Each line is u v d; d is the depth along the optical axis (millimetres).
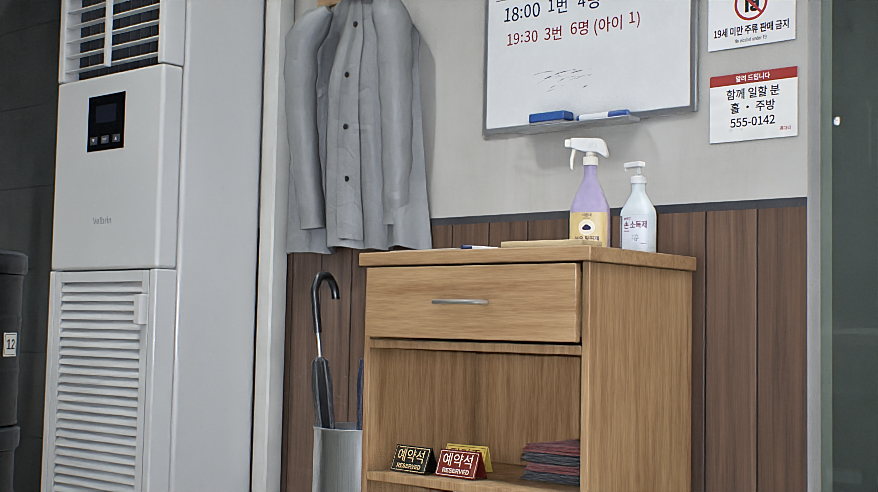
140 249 3308
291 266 3497
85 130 3521
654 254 2489
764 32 2569
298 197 3335
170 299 3289
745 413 2545
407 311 2605
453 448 2737
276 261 3473
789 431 2479
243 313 3479
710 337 2609
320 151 3389
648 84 2738
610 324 2375
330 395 2974
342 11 3350
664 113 2706
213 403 3389
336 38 3374
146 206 3303
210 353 3386
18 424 4397
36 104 4459
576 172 2865
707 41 2660
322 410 2961
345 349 3331
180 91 3334
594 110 2829
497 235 3009
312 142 3332
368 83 3254
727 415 2571
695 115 2667
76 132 3551
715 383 2594
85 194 3500
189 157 3350
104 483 3362
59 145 3606
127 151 3377
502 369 2922
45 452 3548
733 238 2588
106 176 3436
